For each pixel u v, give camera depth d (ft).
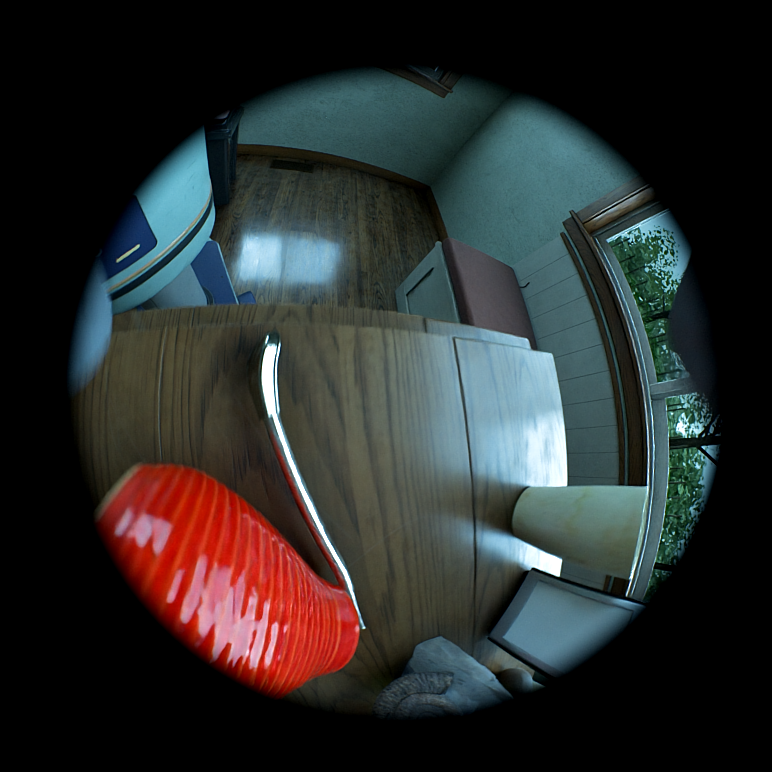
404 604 0.387
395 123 2.640
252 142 2.346
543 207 2.237
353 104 2.094
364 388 0.438
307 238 3.015
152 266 0.559
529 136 1.874
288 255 2.836
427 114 2.418
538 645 0.324
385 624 0.356
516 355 0.705
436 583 0.433
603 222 1.661
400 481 0.440
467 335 0.762
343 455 0.398
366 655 0.313
